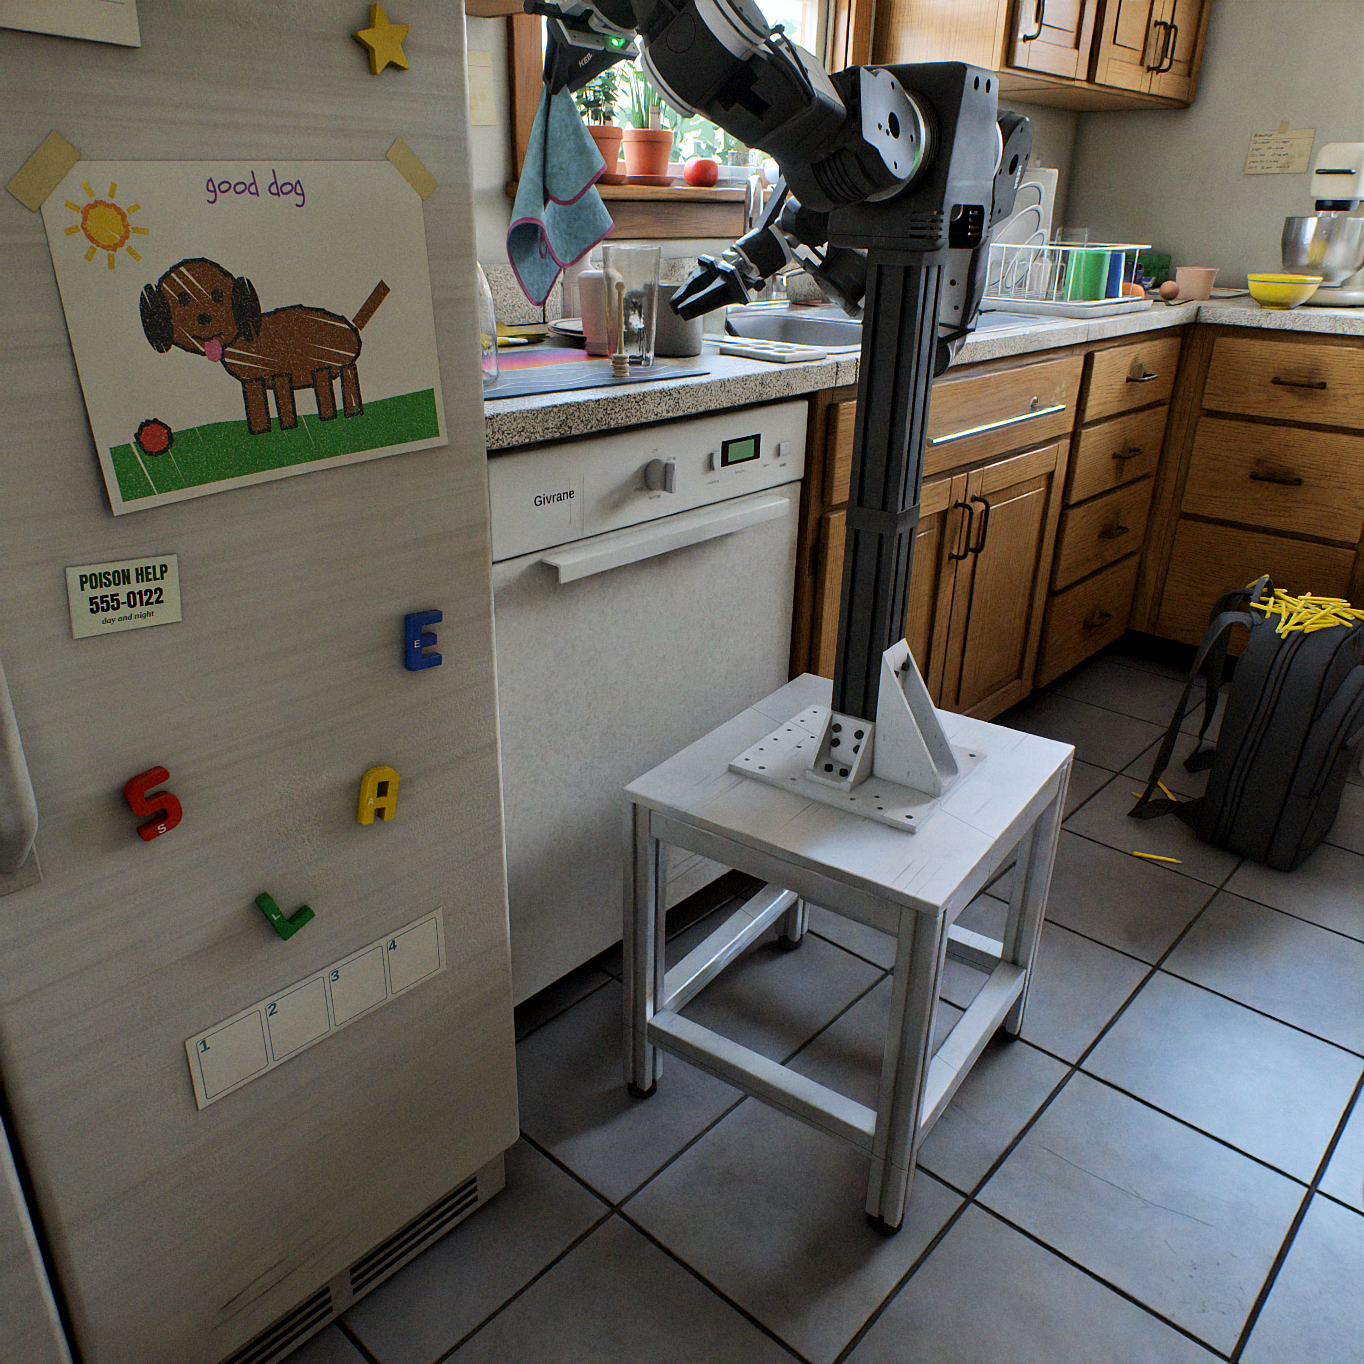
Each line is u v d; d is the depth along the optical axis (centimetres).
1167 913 192.4
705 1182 138.0
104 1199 89.9
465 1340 118.7
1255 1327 121.5
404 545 93.8
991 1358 117.7
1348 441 245.4
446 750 103.9
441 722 102.5
